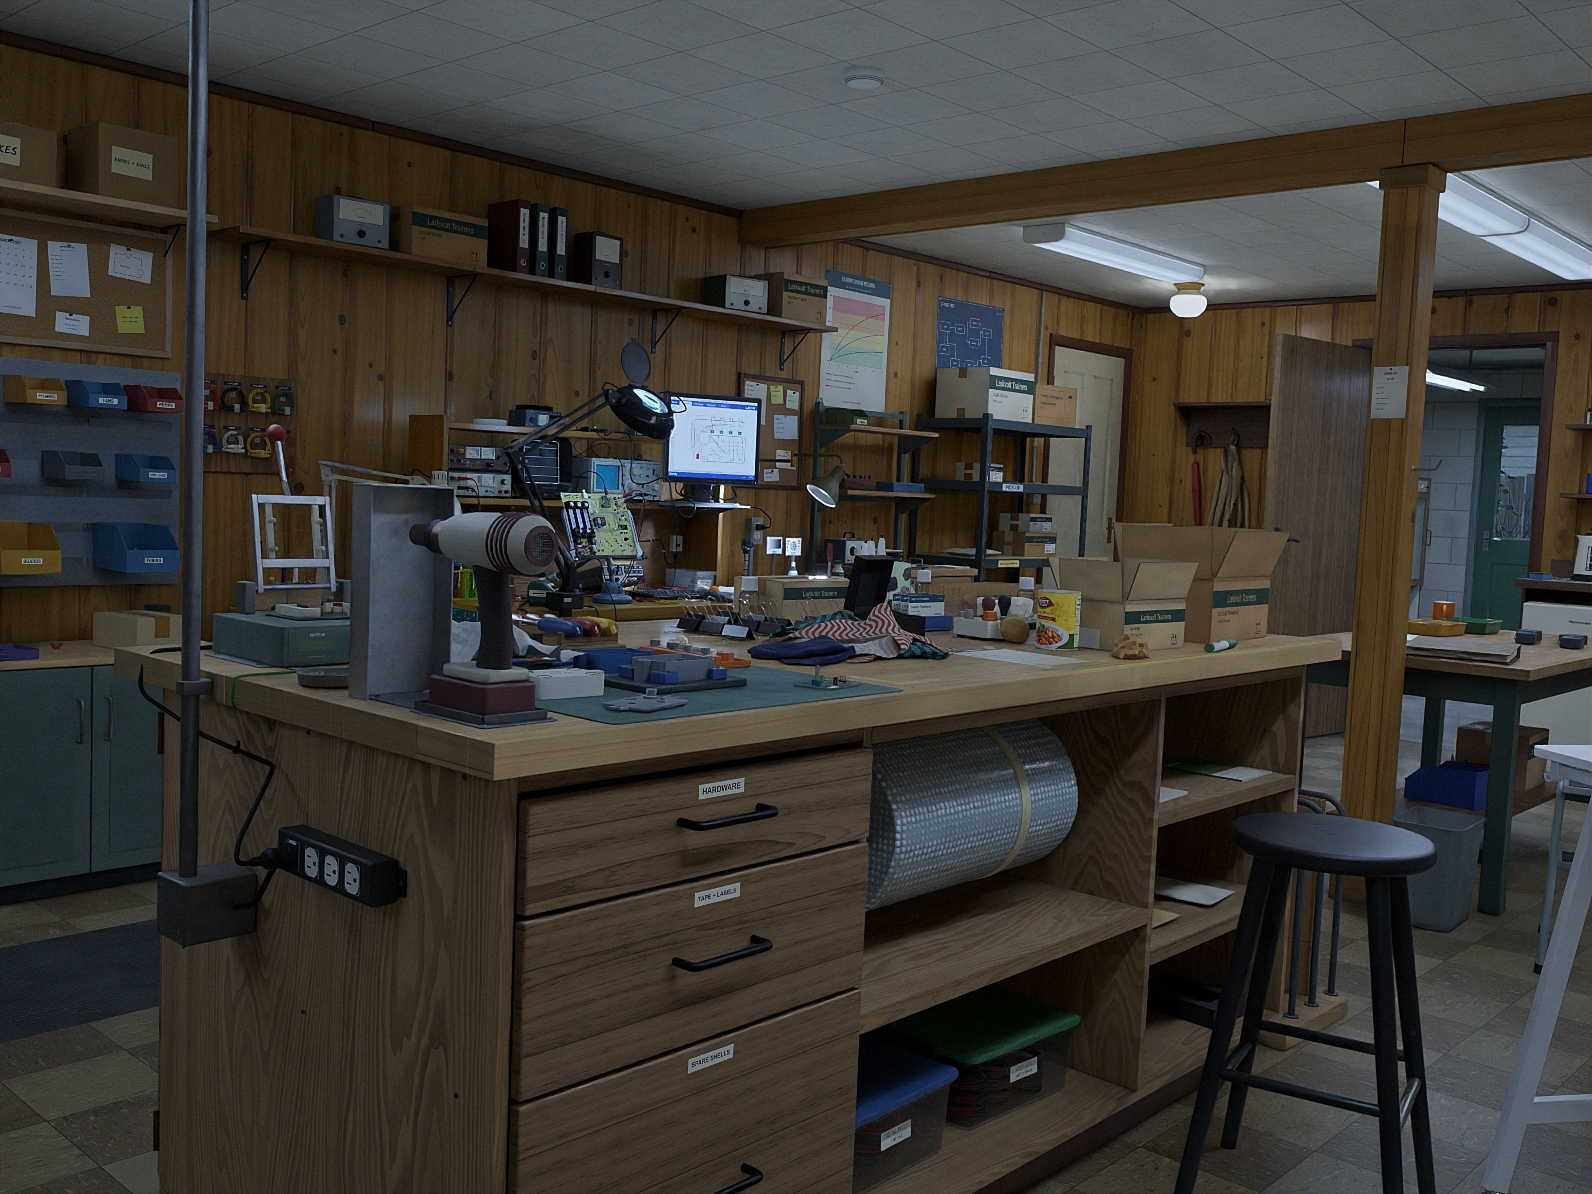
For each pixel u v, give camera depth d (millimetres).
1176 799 2676
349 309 4710
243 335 4454
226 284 4402
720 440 5212
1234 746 3061
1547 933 3730
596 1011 1591
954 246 6594
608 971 1599
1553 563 6936
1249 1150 2625
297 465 4619
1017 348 7515
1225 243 6227
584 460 5003
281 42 3880
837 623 2399
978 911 2492
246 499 4508
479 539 1523
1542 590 6804
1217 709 3085
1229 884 3051
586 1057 1586
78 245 4067
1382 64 3659
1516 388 10529
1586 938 4060
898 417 6736
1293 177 4376
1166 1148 2619
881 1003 2022
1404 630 4301
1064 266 7022
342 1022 1729
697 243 5808
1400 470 4207
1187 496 8243
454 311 4962
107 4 3621
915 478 6919
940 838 2174
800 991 1843
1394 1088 2197
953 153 4807
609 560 4804
